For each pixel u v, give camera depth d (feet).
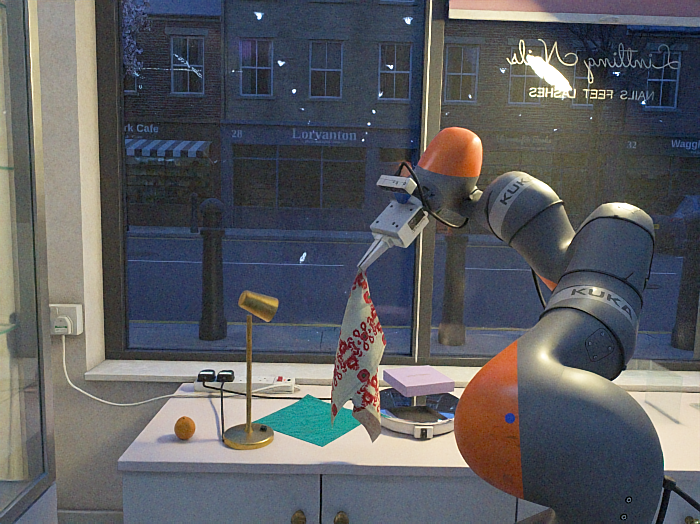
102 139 5.724
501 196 3.497
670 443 4.436
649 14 5.564
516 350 2.433
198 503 4.036
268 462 3.949
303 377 5.577
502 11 5.511
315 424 4.611
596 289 2.684
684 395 5.555
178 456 4.003
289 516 4.060
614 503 1.970
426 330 6.028
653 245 2.964
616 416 2.006
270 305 4.184
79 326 5.450
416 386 4.504
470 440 2.214
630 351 2.571
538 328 2.557
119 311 5.944
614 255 2.808
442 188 3.812
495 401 2.197
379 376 5.669
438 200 3.817
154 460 3.934
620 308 2.607
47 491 3.706
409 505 4.066
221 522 4.057
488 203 3.559
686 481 4.081
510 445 2.091
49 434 3.713
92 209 5.622
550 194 3.431
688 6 5.561
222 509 4.044
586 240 2.949
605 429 1.984
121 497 5.750
